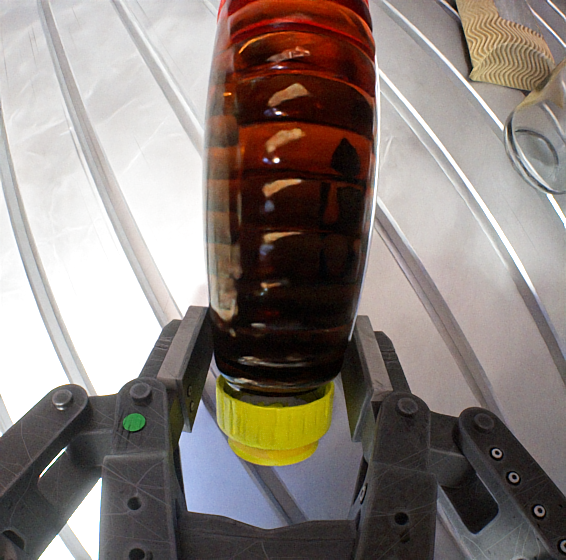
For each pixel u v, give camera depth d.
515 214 0.159
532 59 0.157
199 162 0.155
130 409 0.068
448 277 0.149
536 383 0.140
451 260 0.151
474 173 0.162
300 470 0.129
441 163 0.171
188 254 0.146
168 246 0.146
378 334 0.107
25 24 0.176
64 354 0.138
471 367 0.148
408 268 0.162
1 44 0.172
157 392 0.074
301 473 0.129
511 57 0.160
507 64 0.164
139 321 0.139
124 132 0.158
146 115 0.160
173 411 0.077
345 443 0.132
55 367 0.132
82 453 0.068
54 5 0.181
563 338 0.146
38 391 0.129
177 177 0.153
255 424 0.095
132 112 0.160
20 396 0.128
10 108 0.160
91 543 0.115
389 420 0.070
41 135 0.156
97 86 0.164
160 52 0.170
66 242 0.144
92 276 0.142
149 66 0.169
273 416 0.094
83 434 0.065
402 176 0.159
